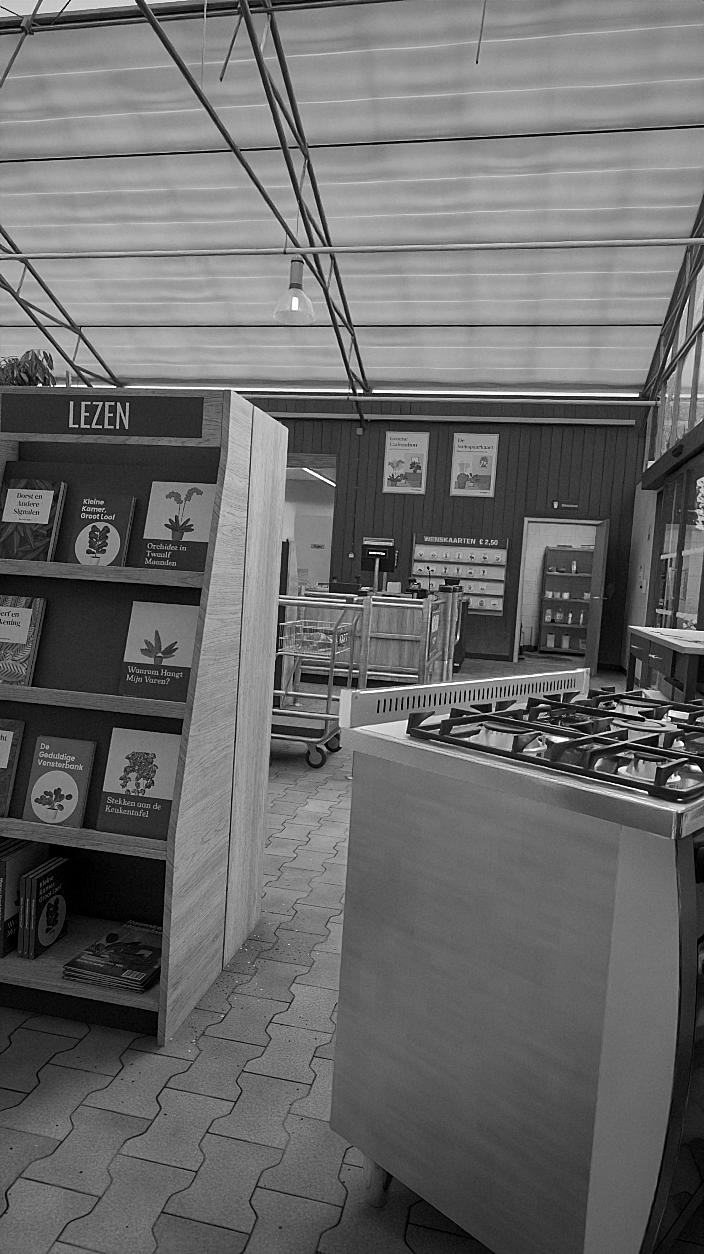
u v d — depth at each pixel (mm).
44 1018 1897
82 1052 1777
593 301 9381
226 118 7663
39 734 1980
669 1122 995
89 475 2090
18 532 2054
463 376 11083
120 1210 1354
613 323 9710
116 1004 1869
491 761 1184
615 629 11039
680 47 6446
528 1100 1132
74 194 8872
